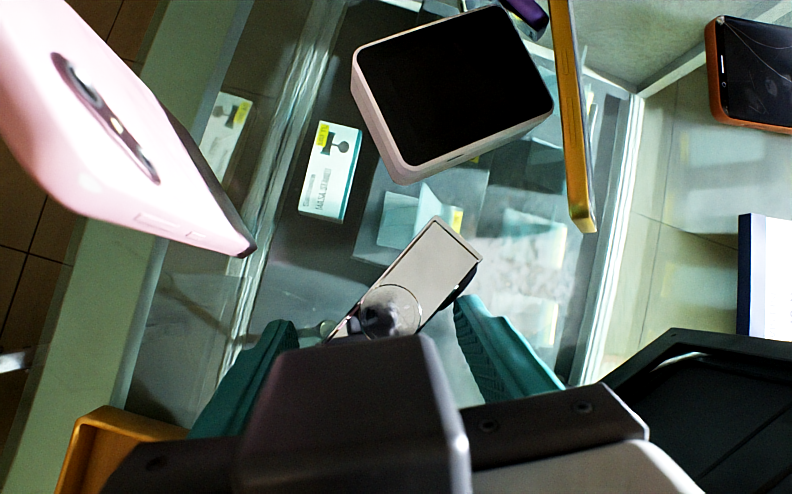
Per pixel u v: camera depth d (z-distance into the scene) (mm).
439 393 62
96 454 187
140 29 1139
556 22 175
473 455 77
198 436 109
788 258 244
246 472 50
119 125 84
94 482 186
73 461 172
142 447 89
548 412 86
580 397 89
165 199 92
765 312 238
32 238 1051
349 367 73
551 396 92
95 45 110
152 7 1149
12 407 1004
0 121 58
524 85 203
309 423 58
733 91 248
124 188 71
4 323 1022
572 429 80
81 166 61
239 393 130
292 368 75
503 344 142
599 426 79
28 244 1046
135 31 1136
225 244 152
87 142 64
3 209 1044
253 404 127
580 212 169
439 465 51
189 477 78
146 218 85
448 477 52
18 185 1055
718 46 249
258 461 51
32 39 66
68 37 88
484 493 66
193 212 112
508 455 76
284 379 71
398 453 51
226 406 123
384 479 51
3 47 59
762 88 252
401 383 66
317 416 59
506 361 131
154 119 134
